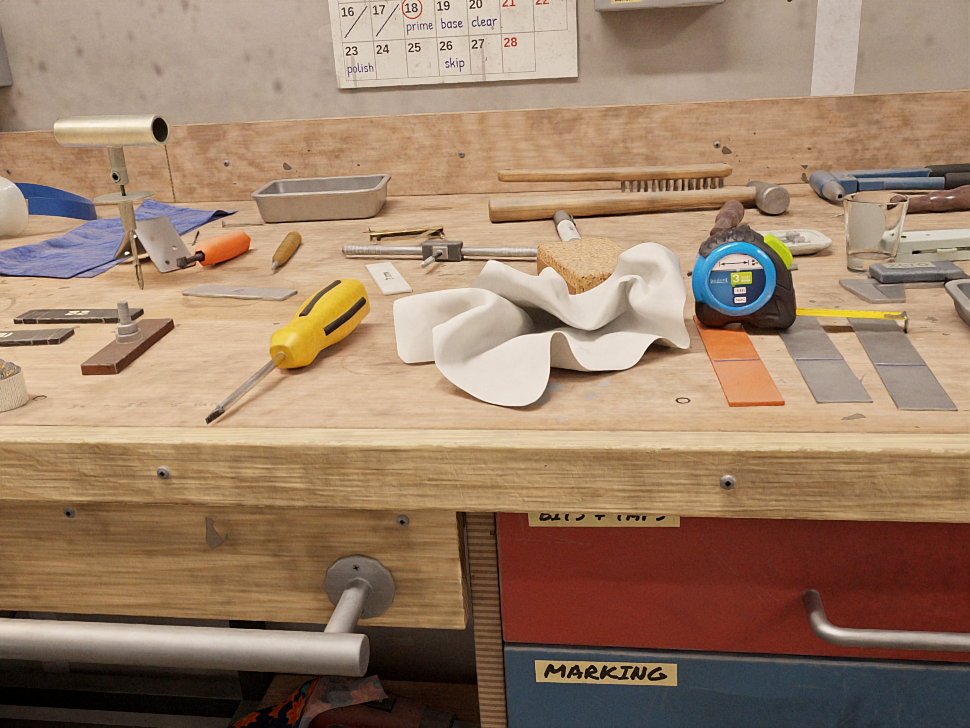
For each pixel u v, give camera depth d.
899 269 0.714
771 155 1.124
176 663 0.513
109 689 1.504
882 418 0.500
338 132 1.190
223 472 0.528
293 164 1.213
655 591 0.547
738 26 1.098
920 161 1.102
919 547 0.513
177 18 1.189
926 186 1.024
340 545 0.560
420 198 1.185
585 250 0.761
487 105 1.171
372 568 0.558
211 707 1.479
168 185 1.248
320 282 0.828
